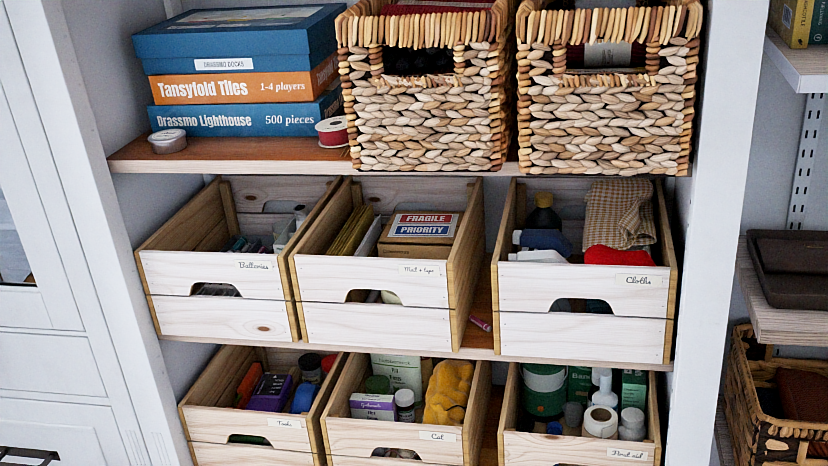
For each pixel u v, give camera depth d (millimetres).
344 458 1241
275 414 1232
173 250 1226
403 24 853
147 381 1209
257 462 1290
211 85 1098
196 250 1299
